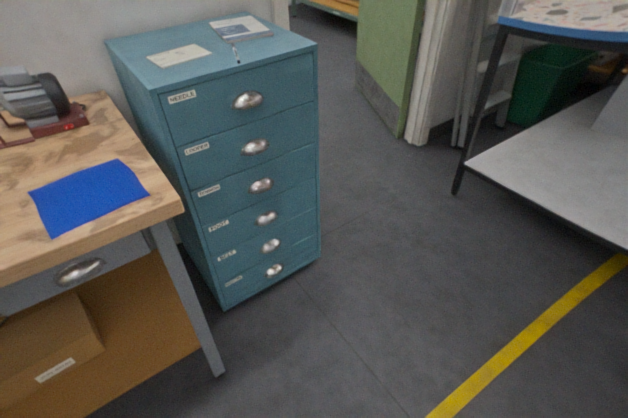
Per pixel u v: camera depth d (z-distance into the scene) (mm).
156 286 1460
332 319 1547
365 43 2829
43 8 1071
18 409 1160
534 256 1757
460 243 1833
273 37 1143
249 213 1305
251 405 1313
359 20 2873
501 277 1676
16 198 829
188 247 1643
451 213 1993
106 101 1175
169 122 965
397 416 1270
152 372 1209
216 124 1044
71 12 1101
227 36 1139
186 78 935
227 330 1529
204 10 1290
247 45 1098
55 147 982
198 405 1321
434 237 1868
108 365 1233
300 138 1251
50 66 1138
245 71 1009
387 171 2293
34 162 932
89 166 912
